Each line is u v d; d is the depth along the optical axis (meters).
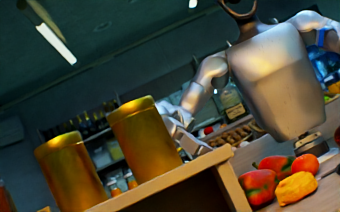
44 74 6.251
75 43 5.683
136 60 6.799
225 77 1.407
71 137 0.760
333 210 0.672
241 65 1.377
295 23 1.406
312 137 1.370
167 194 0.837
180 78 6.725
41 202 6.496
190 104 1.370
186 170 0.691
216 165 0.698
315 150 1.362
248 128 2.958
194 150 1.039
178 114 1.242
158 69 6.781
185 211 0.833
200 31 6.827
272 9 6.845
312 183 0.885
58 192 0.746
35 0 4.117
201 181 0.838
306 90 1.355
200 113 6.408
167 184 0.690
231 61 1.391
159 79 6.728
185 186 0.837
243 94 1.422
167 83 6.721
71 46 5.717
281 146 2.488
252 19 1.426
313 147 1.363
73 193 0.739
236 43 1.413
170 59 6.793
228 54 1.402
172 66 6.783
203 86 1.381
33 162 6.624
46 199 6.545
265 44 1.373
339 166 0.918
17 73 5.705
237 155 2.487
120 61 6.802
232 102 3.371
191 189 0.837
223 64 1.397
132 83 6.767
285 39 1.372
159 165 0.741
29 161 6.600
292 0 6.855
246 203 0.692
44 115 6.742
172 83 6.720
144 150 0.744
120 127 0.755
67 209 0.742
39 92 6.243
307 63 1.368
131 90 6.719
